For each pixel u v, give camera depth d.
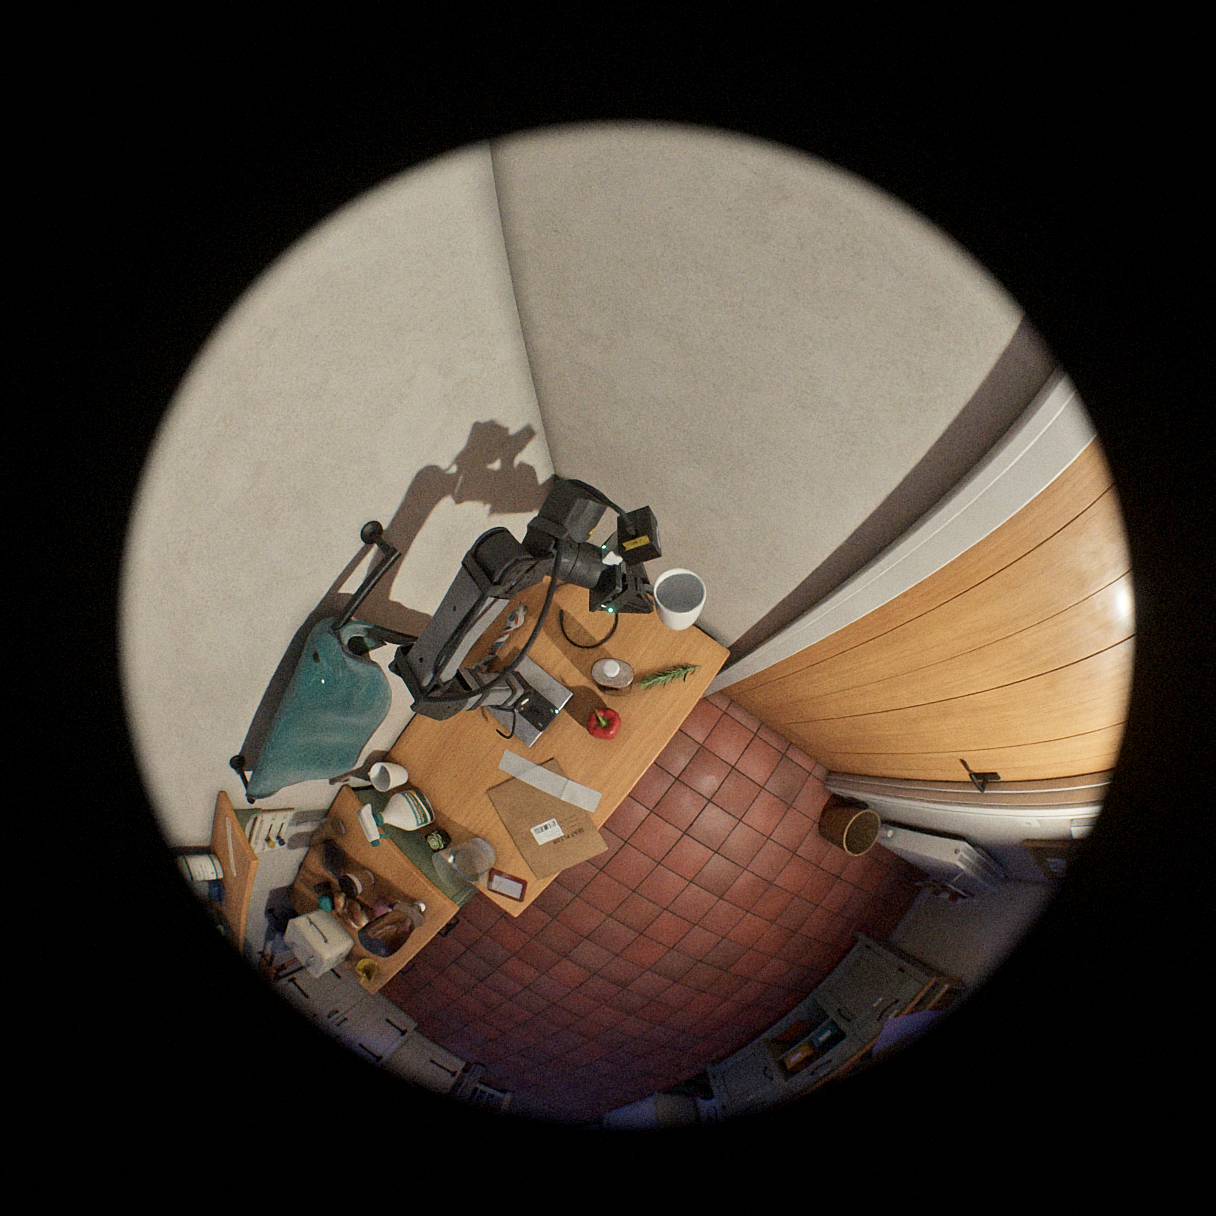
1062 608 0.172
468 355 0.356
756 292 0.190
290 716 0.319
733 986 1.047
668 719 0.835
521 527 0.786
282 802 0.428
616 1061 0.789
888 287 0.106
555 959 1.134
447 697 0.345
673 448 0.461
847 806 1.394
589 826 0.743
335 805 0.615
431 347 0.298
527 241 0.219
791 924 1.180
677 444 0.449
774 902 1.239
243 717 0.296
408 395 0.328
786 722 1.325
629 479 0.598
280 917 0.408
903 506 0.277
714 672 0.873
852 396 0.226
